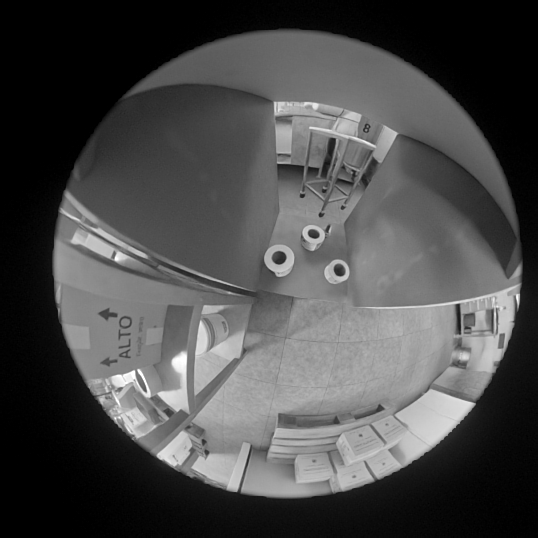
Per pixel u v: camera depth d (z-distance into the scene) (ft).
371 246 1.338
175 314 0.537
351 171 4.964
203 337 1.045
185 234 0.386
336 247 2.196
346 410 1.112
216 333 1.264
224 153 0.418
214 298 0.809
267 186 1.322
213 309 1.786
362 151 2.549
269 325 2.128
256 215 1.233
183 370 0.373
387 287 0.926
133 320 0.235
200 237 0.493
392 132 1.690
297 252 2.130
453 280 0.227
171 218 0.288
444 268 0.311
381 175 0.985
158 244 0.254
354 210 1.922
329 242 2.238
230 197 0.661
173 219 0.299
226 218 0.692
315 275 1.962
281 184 4.032
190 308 0.569
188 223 0.388
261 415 1.130
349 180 4.224
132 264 0.662
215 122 0.225
